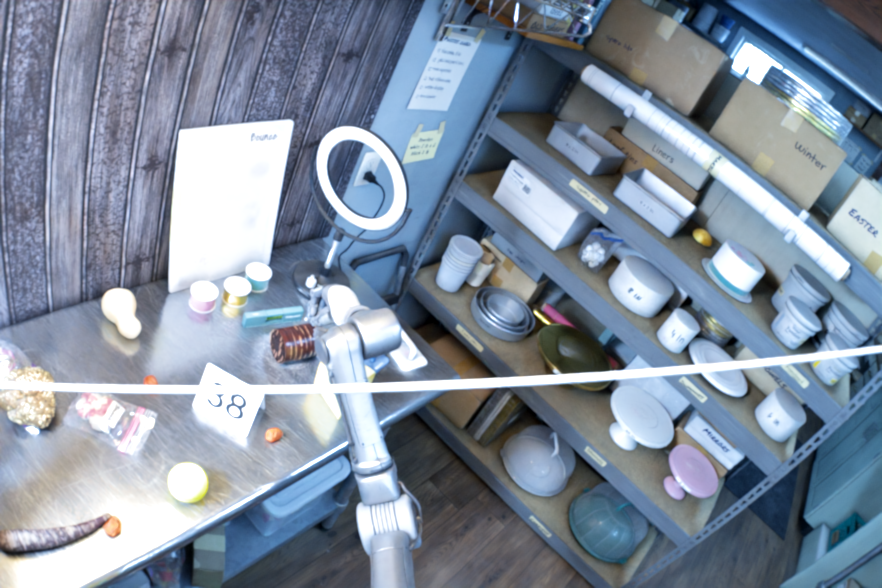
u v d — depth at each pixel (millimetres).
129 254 1162
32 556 694
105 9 745
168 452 967
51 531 719
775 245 1816
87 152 909
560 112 2190
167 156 1072
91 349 1041
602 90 1544
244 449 1051
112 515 824
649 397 2084
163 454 959
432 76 1550
